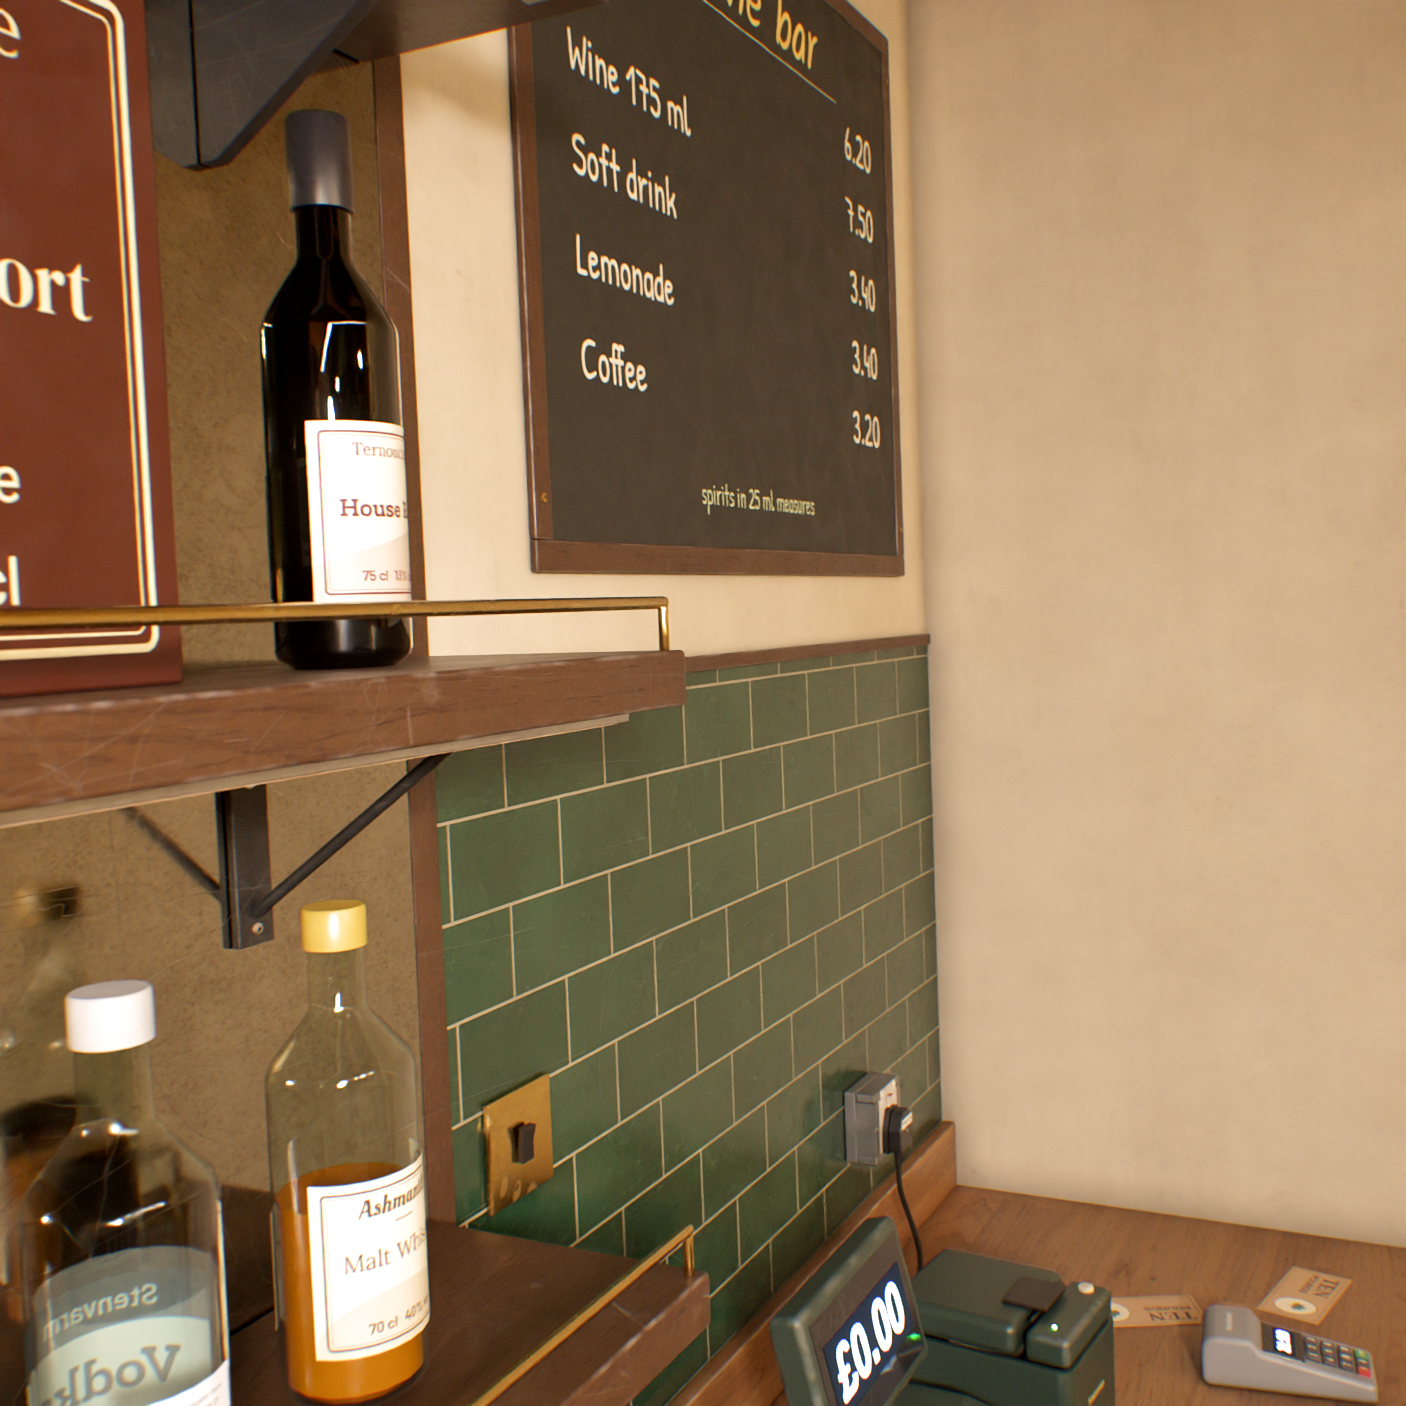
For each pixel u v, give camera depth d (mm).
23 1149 772
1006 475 2020
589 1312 840
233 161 912
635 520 1345
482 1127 1134
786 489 1646
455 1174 1103
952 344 2041
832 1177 1754
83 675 622
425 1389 825
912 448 2041
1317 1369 1519
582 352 1267
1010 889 2054
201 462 886
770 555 1601
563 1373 837
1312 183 1829
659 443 1387
